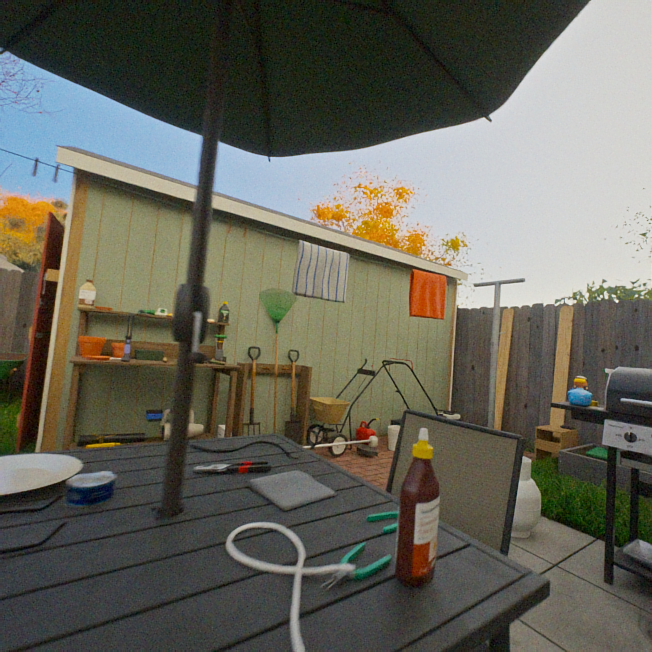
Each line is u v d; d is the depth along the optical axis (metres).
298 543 0.627
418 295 2.566
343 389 4.022
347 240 4.013
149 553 0.577
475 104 1.339
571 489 2.925
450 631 0.463
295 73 1.334
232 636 0.429
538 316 4.460
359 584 0.543
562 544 2.153
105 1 1.115
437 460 1.232
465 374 5.210
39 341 2.980
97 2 1.118
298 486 0.884
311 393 3.921
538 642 1.380
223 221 3.375
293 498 0.813
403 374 4.752
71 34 1.209
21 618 0.430
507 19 0.984
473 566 0.614
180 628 0.434
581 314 4.077
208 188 0.752
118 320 2.878
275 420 3.446
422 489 0.555
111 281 2.850
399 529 0.564
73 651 0.392
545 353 4.350
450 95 1.336
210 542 0.622
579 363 4.043
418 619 0.481
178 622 0.443
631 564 1.770
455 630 0.466
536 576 0.598
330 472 1.019
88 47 1.244
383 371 4.543
